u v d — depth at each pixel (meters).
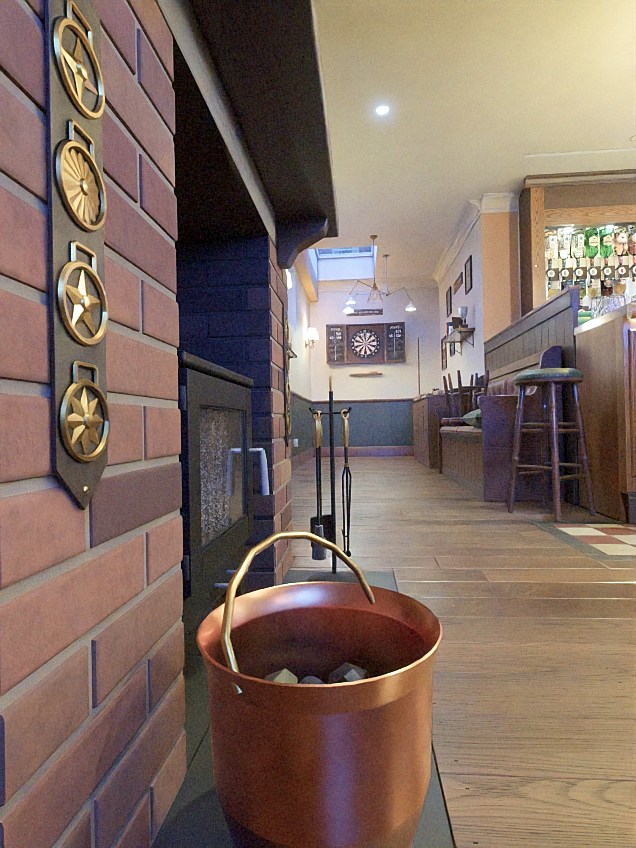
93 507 0.450
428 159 3.979
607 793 0.626
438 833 0.570
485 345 4.651
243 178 1.073
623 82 3.115
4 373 0.339
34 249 0.374
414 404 6.394
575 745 0.720
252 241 1.381
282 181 1.269
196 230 1.340
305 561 1.724
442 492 3.374
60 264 0.397
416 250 6.066
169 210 0.643
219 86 0.893
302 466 5.752
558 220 4.291
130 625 0.512
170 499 0.625
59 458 0.390
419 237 5.644
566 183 4.278
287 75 0.886
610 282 4.410
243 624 0.608
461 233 5.420
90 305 0.427
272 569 1.377
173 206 0.658
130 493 0.519
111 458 0.480
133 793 0.512
